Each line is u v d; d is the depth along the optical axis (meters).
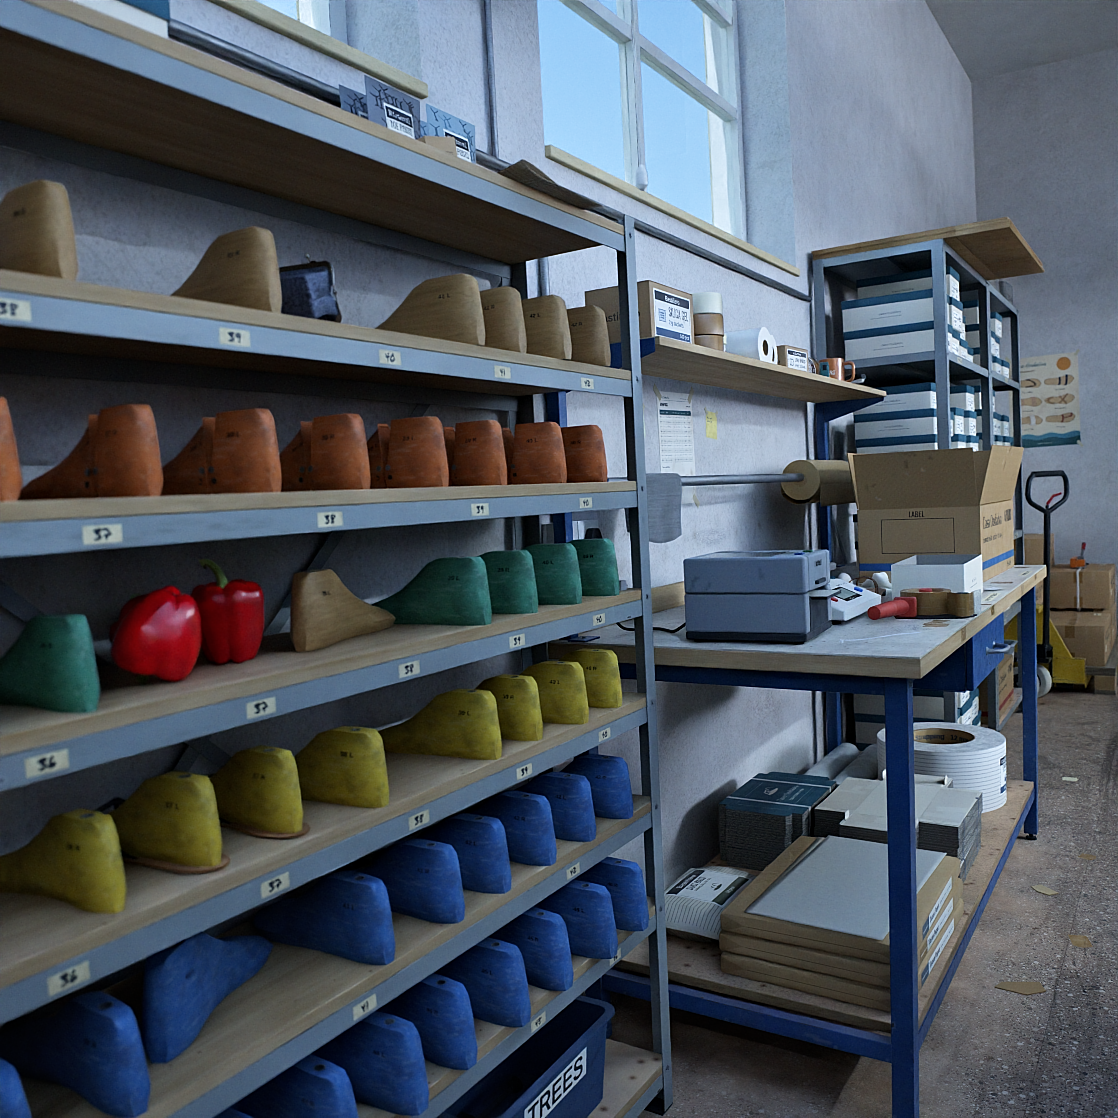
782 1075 1.974
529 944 1.556
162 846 1.049
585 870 1.635
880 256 3.379
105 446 0.977
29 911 0.948
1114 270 6.034
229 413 1.106
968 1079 1.919
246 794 1.156
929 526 2.752
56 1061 0.983
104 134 1.159
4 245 0.908
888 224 4.501
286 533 1.098
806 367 2.805
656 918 1.845
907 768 1.691
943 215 5.551
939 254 3.271
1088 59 6.001
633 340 1.780
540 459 1.577
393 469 1.355
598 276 2.270
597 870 1.772
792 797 2.641
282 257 1.477
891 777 1.707
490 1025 1.447
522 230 1.692
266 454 1.088
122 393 1.252
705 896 2.207
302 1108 1.153
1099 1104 1.812
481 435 1.453
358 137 1.196
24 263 0.886
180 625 1.033
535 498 1.517
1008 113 6.278
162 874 1.034
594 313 1.684
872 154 4.286
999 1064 1.962
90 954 0.895
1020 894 2.764
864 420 3.516
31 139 1.124
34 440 1.155
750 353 2.468
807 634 1.816
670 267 2.586
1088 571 5.704
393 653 1.245
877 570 2.845
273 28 1.454
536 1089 1.528
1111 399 6.107
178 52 0.979
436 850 1.347
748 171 3.480
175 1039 1.029
